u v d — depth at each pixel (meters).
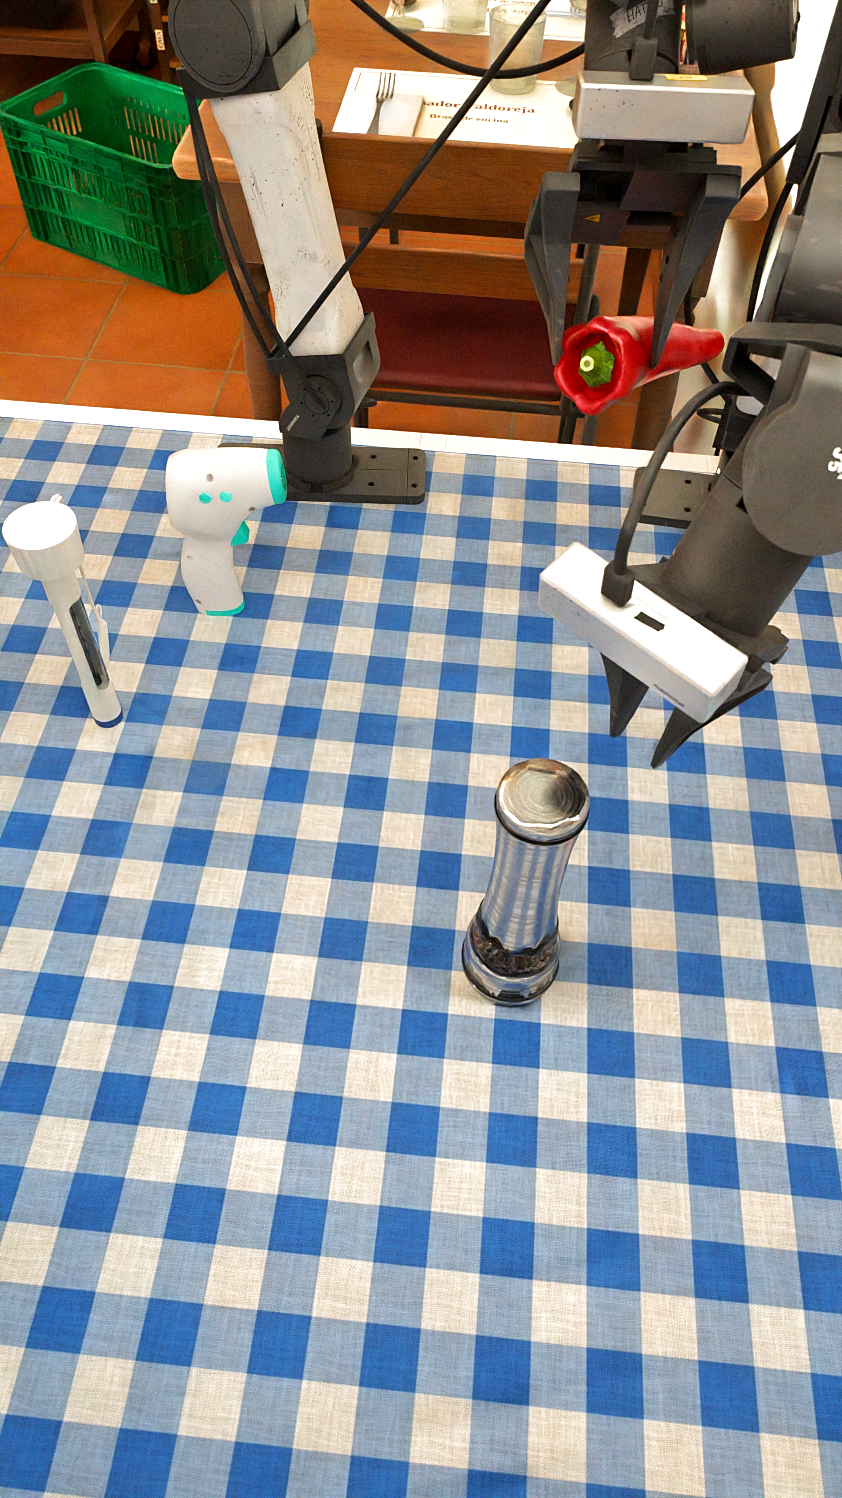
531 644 0.856
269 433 1.019
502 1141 0.617
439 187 1.245
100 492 0.957
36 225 2.651
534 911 0.586
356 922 0.701
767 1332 0.561
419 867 0.728
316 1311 0.562
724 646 0.413
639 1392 0.543
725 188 0.583
